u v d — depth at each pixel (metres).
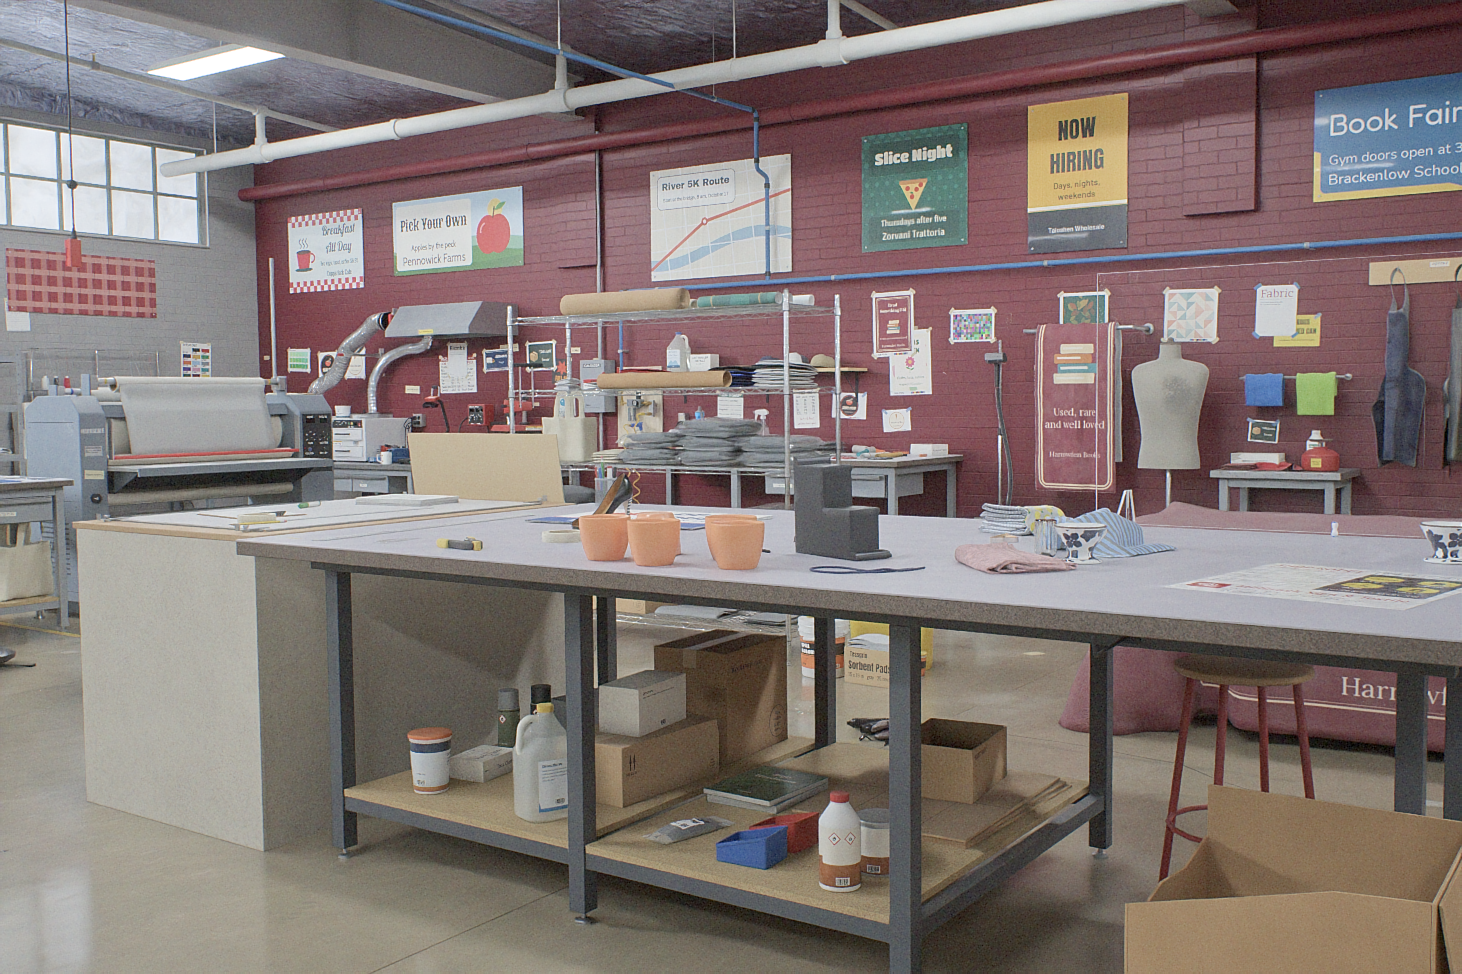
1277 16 7.638
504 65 9.868
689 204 9.985
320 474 9.537
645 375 7.012
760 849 3.136
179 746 4.123
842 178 9.265
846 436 9.354
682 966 3.094
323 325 12.388
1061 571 2.908
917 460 8.345
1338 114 7.475
